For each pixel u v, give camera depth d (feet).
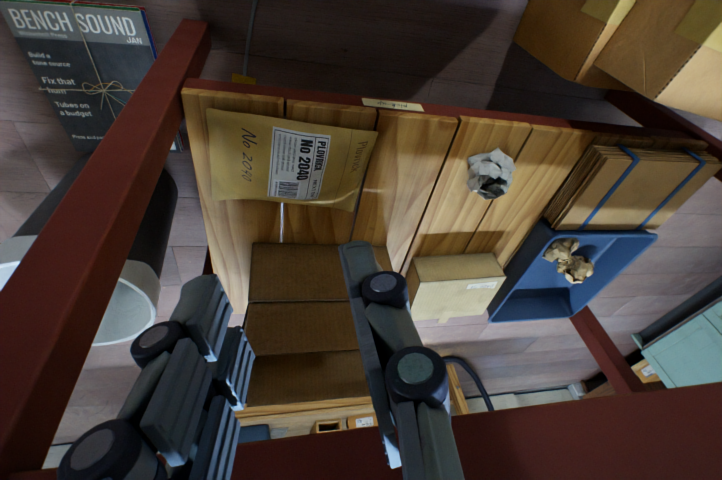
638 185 2.139
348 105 1.693
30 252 0.815
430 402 0.255
